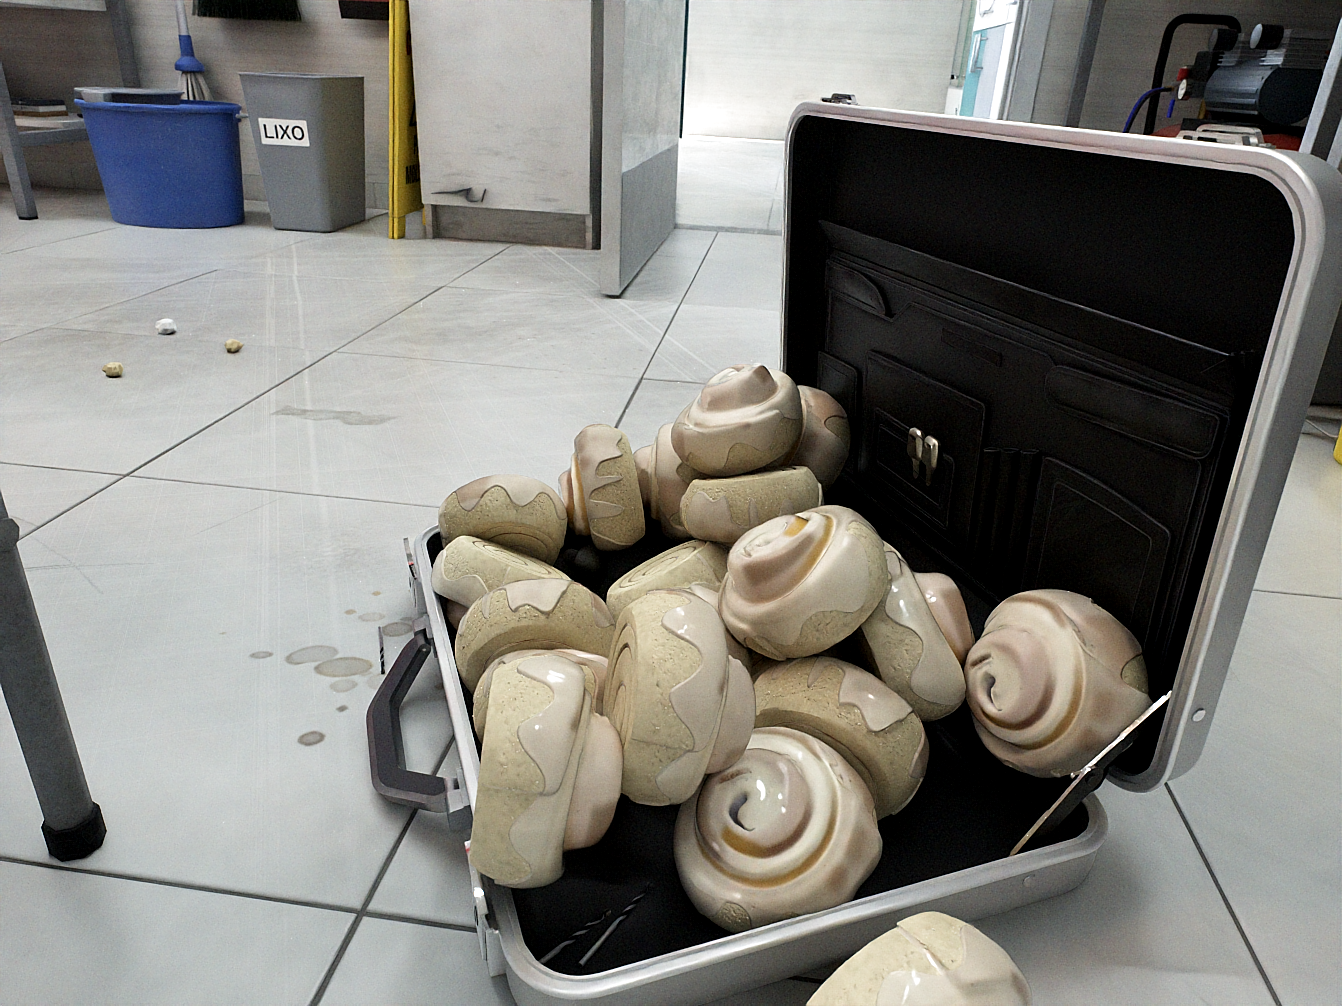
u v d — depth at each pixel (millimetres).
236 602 717
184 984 424
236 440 1011
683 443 668
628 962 435
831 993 343
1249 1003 440
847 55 5601
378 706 588
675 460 715
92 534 805
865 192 687
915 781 484
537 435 1064
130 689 615
